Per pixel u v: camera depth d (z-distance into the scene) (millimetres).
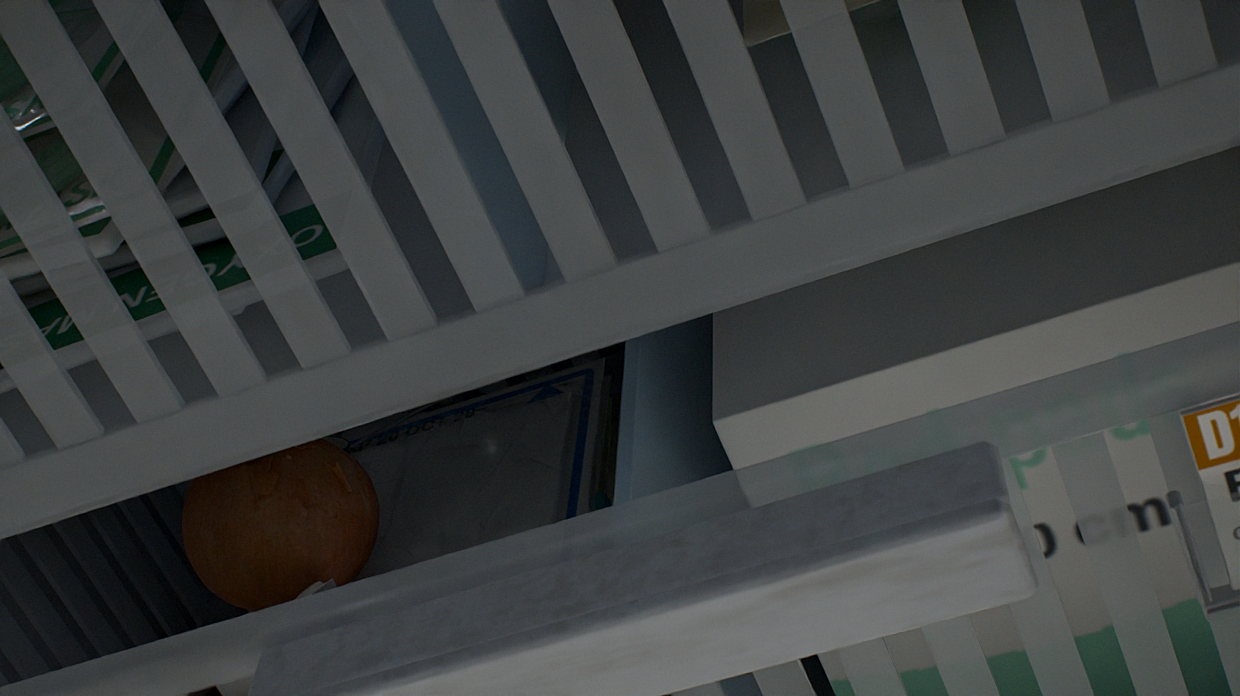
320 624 747
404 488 806
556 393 836
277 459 723
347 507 726
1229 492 507
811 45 808
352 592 757
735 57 829
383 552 772
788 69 798
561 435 791
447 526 769
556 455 780
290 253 578
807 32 821
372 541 744
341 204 594
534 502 758
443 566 747
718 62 832
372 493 745
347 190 602
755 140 755
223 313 580
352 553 730
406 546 769
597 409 812
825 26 819
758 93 790
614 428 860
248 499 714
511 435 807
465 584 731
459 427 830
